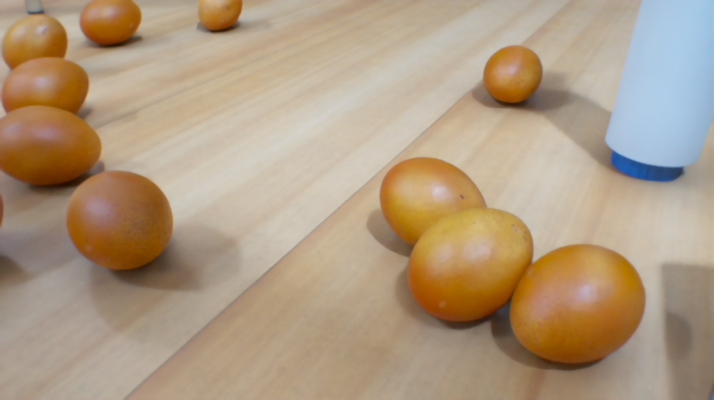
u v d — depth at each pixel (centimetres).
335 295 25.7
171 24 62.4
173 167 35.2
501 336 23.9
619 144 35.6
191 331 23.5
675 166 34.5
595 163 37.6
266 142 38.6
